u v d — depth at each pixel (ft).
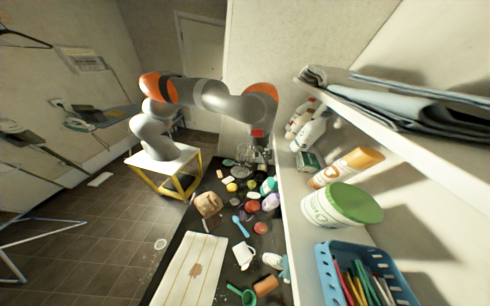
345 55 1.730
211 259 1.924
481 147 0.483
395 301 0.706
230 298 1.661
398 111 0.494
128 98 6.207
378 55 1.448
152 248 3.907
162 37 5.544
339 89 0.820
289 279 1.399
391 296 0.706
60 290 3.037
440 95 0.458
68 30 3.819
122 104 6.035
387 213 1.008
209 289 1.682
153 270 3.542
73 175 4.850
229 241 2.159
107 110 5.084
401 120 0.486
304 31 1.581
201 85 1.314
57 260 3.405
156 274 1.724
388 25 1.422
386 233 0.982
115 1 4.752
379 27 1.499
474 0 0.851
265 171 3.334
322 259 0.800
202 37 5.433
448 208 0.742
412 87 0.511
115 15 4.864
